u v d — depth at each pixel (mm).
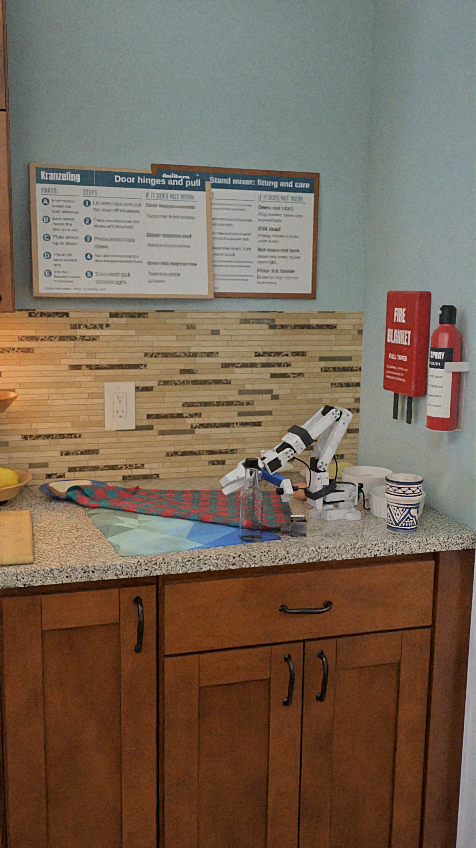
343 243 2191
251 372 2170
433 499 1897
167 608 1553
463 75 1717
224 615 1589
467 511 1757
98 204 1973
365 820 1772
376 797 1770
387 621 1695
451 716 1781
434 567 1707
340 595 1654
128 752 1581
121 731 1570
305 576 1624
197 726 1612
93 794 1584
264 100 2068
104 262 1980
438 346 1721
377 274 2142
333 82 2111
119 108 1973
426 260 1892
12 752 1515
